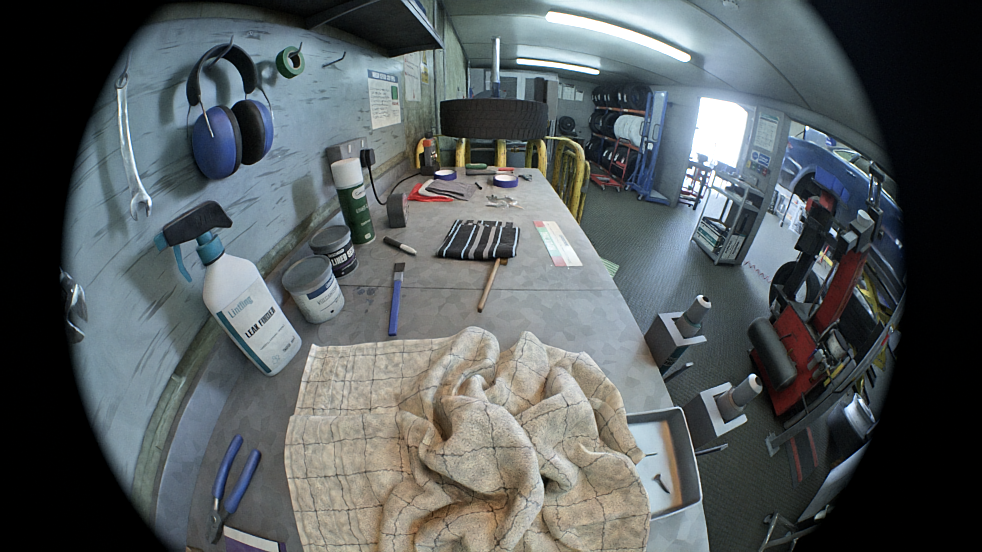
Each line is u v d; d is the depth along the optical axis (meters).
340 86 0.454
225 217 0.171
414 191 0.787
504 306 0.382
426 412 0.220
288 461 0.160
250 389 0.225
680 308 1.559
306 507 0.129
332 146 0.470
